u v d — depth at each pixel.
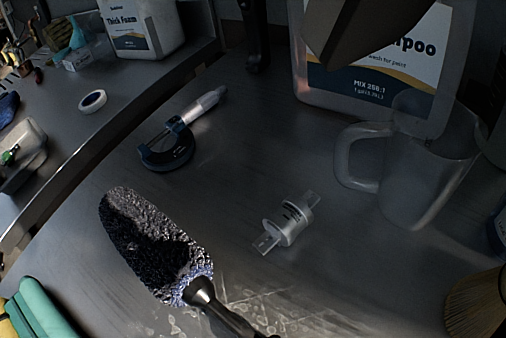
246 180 0.277
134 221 0.204
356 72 0.260
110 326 0.198
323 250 0.220
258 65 0.384
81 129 0.386
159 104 0.518
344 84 0.279
